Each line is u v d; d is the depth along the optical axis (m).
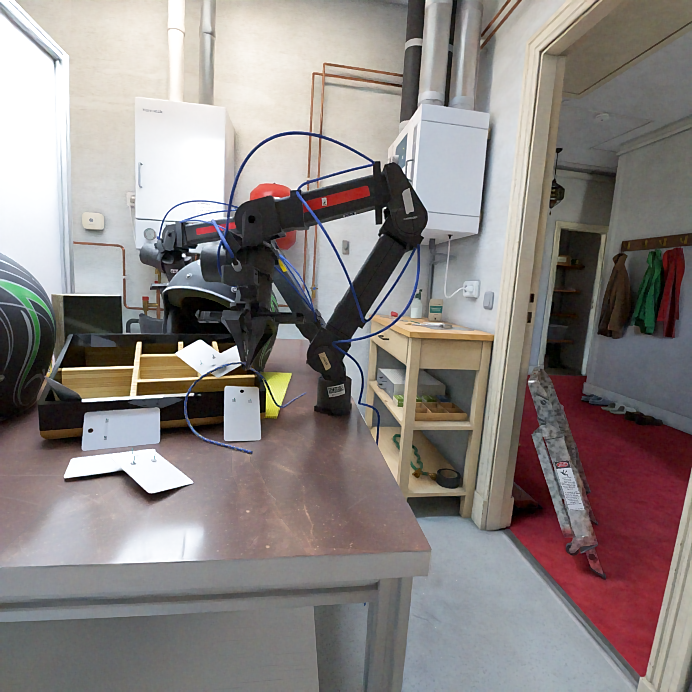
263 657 0.864
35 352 0.567
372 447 0.541
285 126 2.284
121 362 0.675
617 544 1.708
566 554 1.624
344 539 0.340
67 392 0.499
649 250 3.722
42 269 1.244
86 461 0.440
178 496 0.390
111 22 2.066
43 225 1.239
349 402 0.684
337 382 0.659
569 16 1.306
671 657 0.879
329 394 0.662
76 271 2.230
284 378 0.882
